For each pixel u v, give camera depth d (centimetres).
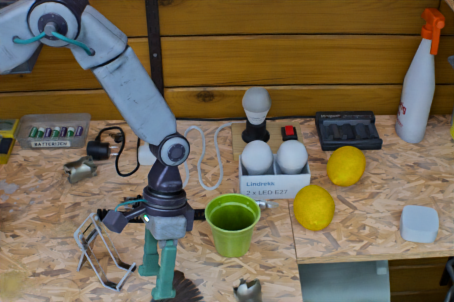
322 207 106.1
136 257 105.5
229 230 109.6
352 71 134.1
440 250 106.3
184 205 88.6
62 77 132.4
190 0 122.4
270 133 130.8
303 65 132.8
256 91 121.8
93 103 137.1
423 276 180.2
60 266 103.5
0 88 133.4
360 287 143.0
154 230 86.0
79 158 127.5
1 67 76.6
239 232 99.1
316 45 129.8
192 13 124.2
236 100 138.0
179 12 123.9
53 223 112.0
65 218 113.1
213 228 101.1
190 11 123.9
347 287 144.1
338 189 119.7
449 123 137.7
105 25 74.7
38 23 71.3
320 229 107.9
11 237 108.8
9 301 97.0
